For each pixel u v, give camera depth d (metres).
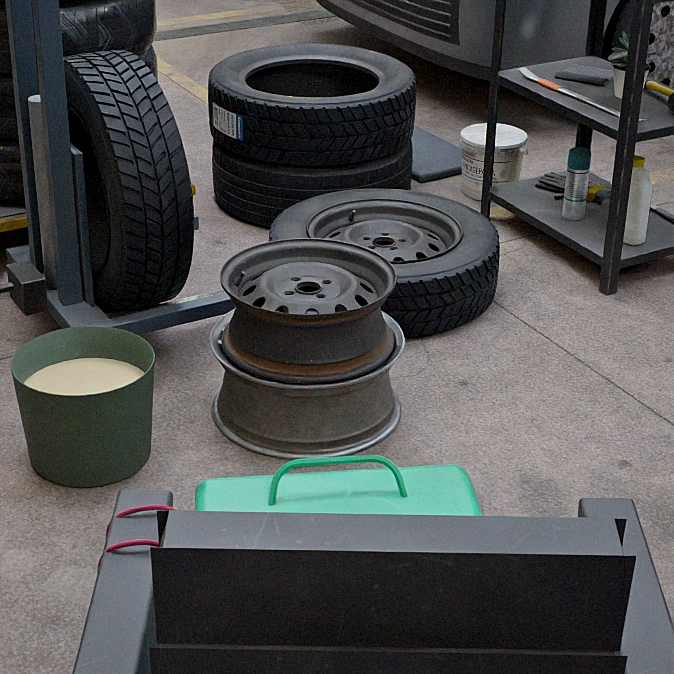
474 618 1.263
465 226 3.669
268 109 3.874
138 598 1.524
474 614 1.260
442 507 1.394
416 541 1.244
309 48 4.331
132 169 3.067
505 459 3.000
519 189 4.115
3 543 2.705
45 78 3.044
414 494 1.412
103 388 2.905
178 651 1.297
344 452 2.997
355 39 5.839
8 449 3.002
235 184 4.063
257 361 2.951
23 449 3.003
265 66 4.254
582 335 3.514
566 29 4.513
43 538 2.722
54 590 2.581
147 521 1.651
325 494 1.409
